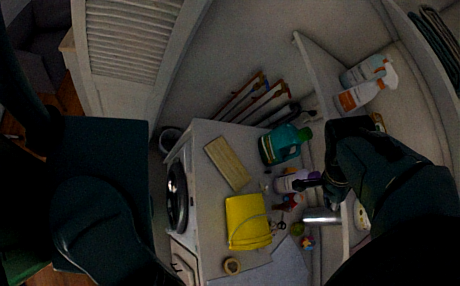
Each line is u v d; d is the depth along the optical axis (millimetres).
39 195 179
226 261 628
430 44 229
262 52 730
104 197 184
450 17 211
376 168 104
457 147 228
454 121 213
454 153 273
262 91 1032
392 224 59
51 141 210
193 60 748
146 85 655
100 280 144
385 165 96
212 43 665
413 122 516
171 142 1592
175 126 1401
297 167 1035
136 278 155
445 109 274
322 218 780
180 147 1137
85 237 156
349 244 367
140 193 278
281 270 759
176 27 422
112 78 589
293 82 954
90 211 167
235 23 576
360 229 393
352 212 409
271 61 788
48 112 199
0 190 79
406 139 547
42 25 721
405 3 337
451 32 147
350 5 448
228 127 879
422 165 70
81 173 235
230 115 1303
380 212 75
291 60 781
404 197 63
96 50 447
